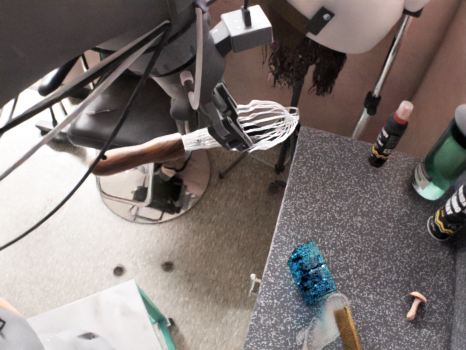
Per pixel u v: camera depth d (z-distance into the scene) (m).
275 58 0.960
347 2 0.686
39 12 0.160
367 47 0.822
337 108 1.589
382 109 1.506
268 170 1.832
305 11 0.730
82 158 1.846
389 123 0.727
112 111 1.360
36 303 1.436
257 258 1.590
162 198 1.706
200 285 1.520
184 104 1.128
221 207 1.718
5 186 1.744
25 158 0.245
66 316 0.822
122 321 0.825
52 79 1.190
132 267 1.552
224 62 0.371
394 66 1.302
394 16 0.745
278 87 1.591
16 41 0.162
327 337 0.640
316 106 1.619
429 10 1.053
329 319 0.659
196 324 1.431
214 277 1.540
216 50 0.354
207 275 1.544
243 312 1.463
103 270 1.537
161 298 1.484
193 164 1.813
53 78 1.193
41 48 0.175
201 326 1.427
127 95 1.404
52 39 0.176
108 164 0.425
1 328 0.412
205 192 1.758
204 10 0.287
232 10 1.317
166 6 0.220
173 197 1.713
